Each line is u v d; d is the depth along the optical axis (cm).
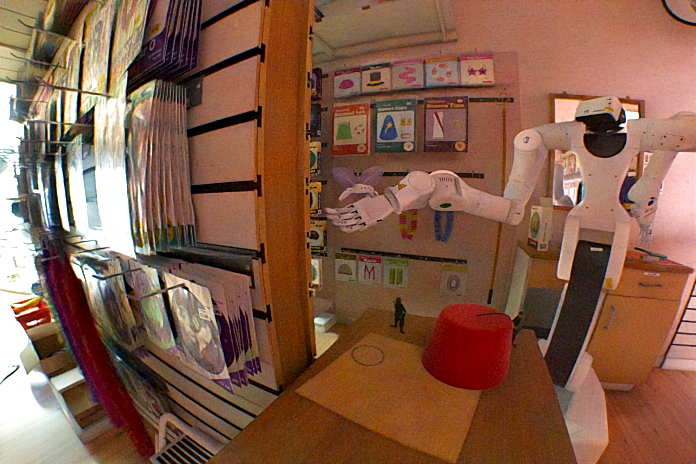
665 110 95.7
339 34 144.6
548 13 108.6
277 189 38.0
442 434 28.8
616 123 52.6
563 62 114.5
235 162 32.6
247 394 44.4
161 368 62.0
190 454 53.0
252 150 31.1
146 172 29.4
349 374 42.4
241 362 33.4
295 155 40.7
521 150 73.7
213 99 32.3
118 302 47.3
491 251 158.1
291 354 45.2
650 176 68.1
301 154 41.0
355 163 182.1
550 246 132.9
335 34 144.5
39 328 122.4
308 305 47.1
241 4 27.4
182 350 41.1
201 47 31.5
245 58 28.6
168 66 29.3
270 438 28.3
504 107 128.6
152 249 31.5
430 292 180.4
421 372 42.6
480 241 159.8
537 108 128.8
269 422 31.1
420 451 26.6
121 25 27.1
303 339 48.6
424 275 179.6
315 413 33.5
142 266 37.1
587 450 56.9
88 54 35.0
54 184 70.9
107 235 34.2
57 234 88.1
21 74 91.6
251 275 35.3
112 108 26.1
